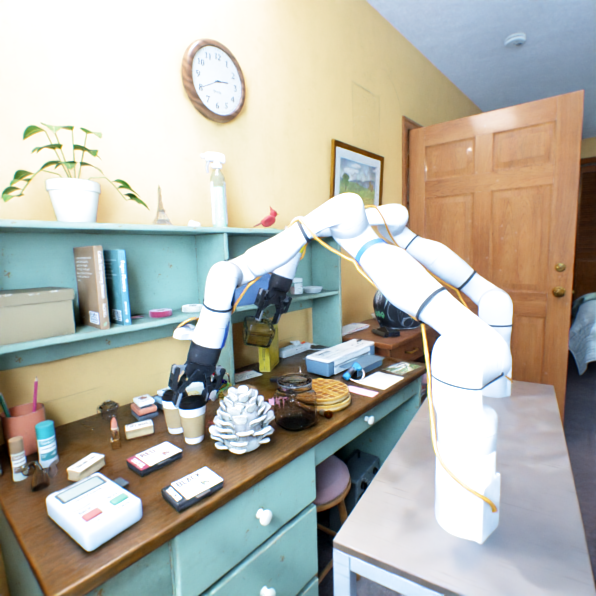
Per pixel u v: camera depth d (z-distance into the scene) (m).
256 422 0.808
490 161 2.229
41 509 0.665
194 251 1.282
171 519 0.633
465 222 2.360
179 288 1.246
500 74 2.993
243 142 1.463
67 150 1.004
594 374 3.408
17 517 0.645
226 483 0.730
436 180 2.443
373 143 2.204
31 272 0.927
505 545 0.564
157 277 1.184
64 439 0.922
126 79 1.110
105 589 0.570
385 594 1.288
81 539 0.566
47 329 0.837
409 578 0.524
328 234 1.211
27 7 0.917
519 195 2.155
